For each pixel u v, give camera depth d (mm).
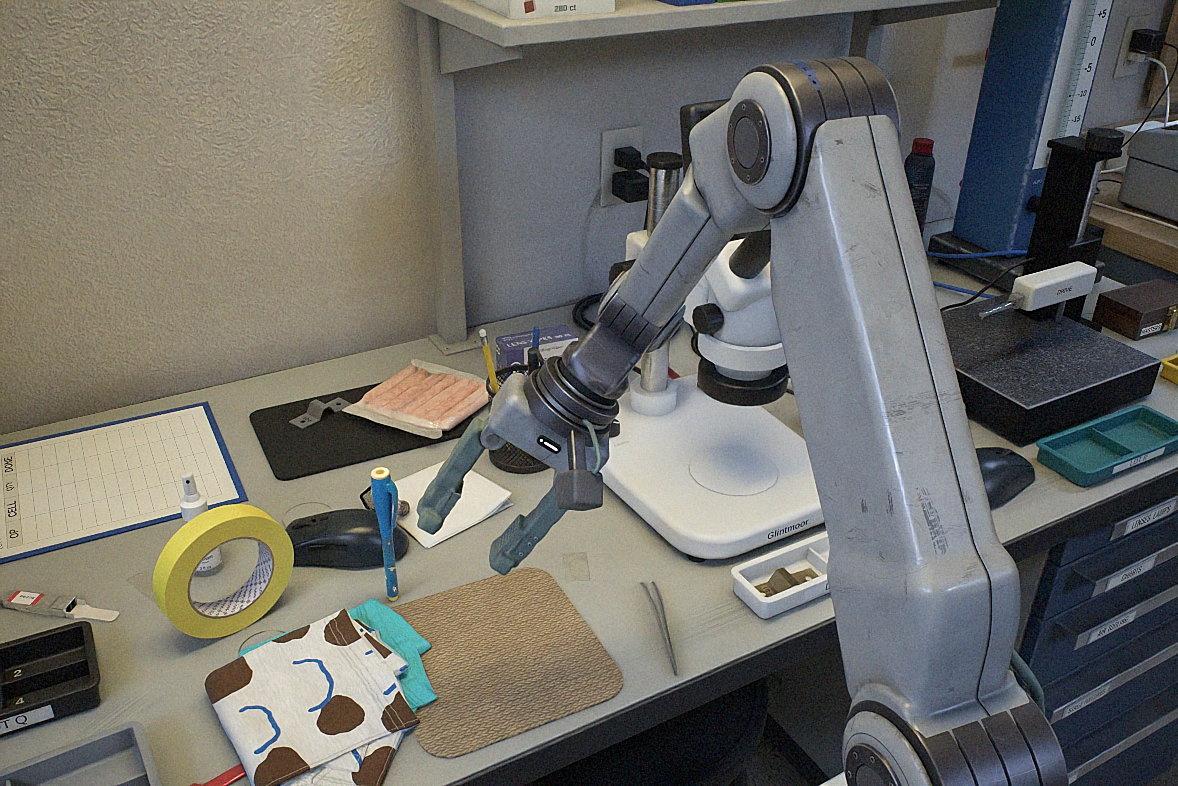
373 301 1438
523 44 1038
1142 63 2061
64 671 881
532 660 918
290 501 1123
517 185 1472
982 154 1618
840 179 447
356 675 868
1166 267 1727
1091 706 1480
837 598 486
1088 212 1324
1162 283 1558
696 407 1238
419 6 1188
